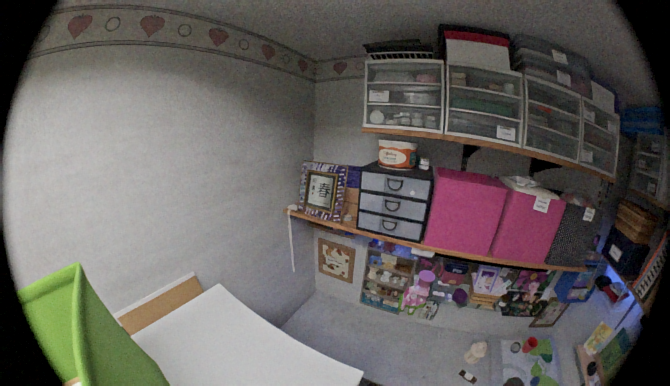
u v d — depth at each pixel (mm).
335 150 1033
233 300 383
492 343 703
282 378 216
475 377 520
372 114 630
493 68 378
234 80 557
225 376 190
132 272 305
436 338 884
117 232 274
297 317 1107
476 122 478
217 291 399
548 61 260
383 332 995
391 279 1034
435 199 585
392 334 972
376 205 741
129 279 291
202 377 169
